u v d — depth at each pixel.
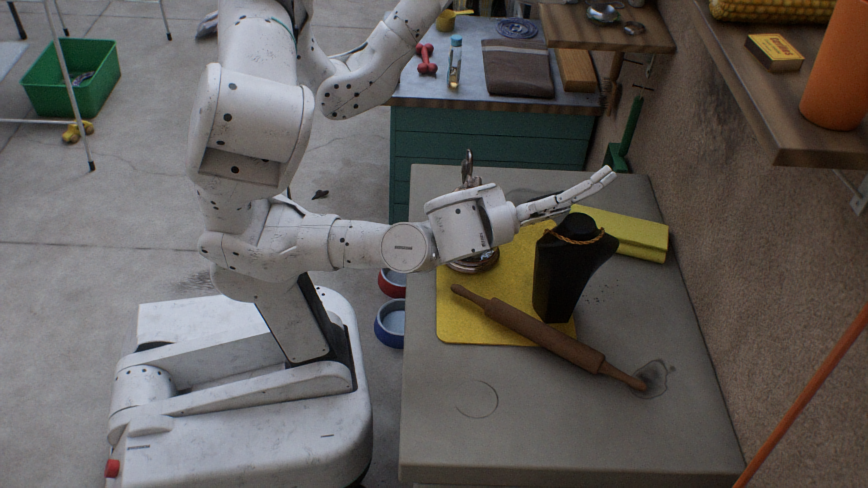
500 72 2.055
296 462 1.474
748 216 1.125
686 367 1.217
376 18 3.699
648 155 1.615
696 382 1.196
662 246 1.385
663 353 1.237
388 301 2.230
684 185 1.395
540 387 1.173
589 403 1.155
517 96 2.005
